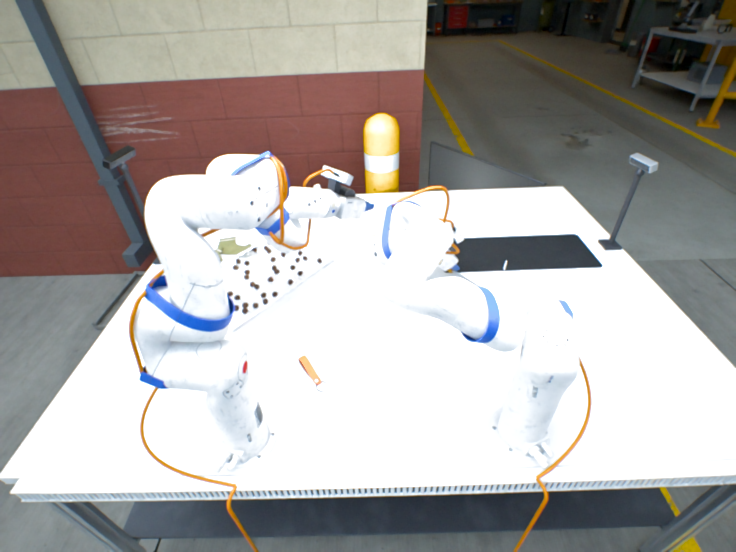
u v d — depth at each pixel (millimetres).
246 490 782
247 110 1999
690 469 775
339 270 1356
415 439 850
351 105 1980
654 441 822
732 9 5857
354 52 1831
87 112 1972
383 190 1877
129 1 1711
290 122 2035
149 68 1880
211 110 2000
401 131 2059
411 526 1173
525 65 8086
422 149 4366
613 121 4918
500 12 12610
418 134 2067
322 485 783
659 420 860
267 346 1086
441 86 6816
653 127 4683
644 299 1176
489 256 1383
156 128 2059
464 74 7569
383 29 1772
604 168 3769
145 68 1880
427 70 8030
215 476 805
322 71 1883
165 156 2155
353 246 1474
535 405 711
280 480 794
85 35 1793
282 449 844
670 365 978
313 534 1166
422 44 1807
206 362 655
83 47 1824
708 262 2520
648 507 1184
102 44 1816
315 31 1779
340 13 1735
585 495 1221
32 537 1387
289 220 854
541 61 8386
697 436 826
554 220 1569
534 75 7271
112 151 2139
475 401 920
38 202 2340
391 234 786
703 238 2743
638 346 1032
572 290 1223
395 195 1804
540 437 782
